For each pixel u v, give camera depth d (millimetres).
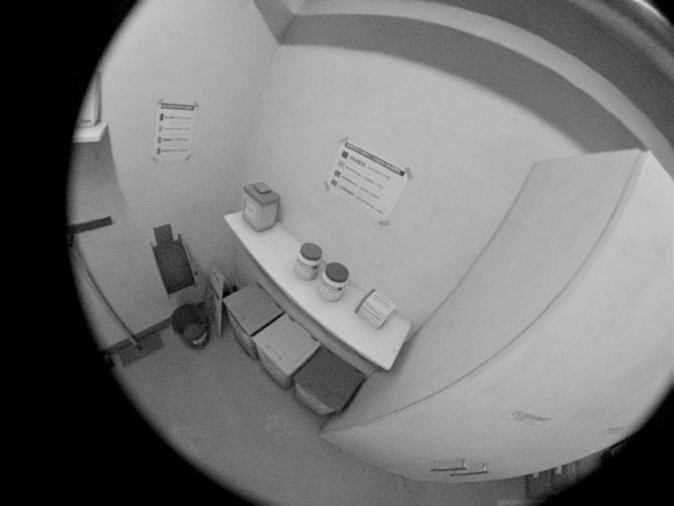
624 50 258
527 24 401
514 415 187
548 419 162
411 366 472
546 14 357
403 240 701
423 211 658
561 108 437
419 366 420
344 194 751
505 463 217
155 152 464
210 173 836
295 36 728
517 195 538
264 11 551
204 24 358
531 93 465
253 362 975
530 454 183
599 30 283
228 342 980
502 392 190
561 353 153
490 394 197
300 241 880
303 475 385
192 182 739
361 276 797
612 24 122
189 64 421
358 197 732
